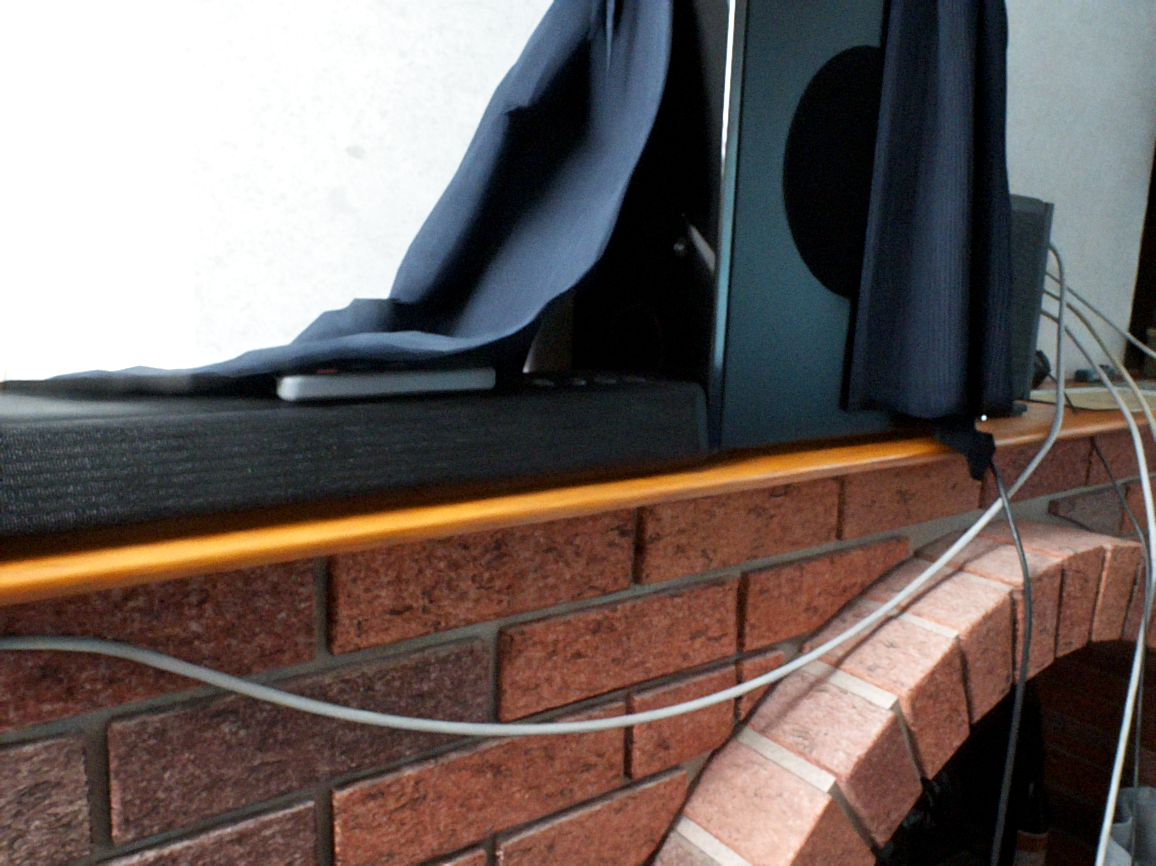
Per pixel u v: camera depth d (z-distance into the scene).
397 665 0.517
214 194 0.615
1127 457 1.069
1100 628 0.876
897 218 0.685
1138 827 1.159
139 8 0.663
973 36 0.662
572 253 0.566
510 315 0.581
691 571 0.652
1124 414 0.949
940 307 0.678
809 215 0.631
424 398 0.476
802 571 0.731
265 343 0.653
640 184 0.649
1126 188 1.411
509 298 0.592
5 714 0.400
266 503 0.421
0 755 0.404
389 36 0.670
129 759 0.436
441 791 0.549
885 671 0.704
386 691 0.515
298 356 0.431
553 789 0.604
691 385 0.591
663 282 0.636
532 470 0.509
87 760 0.427
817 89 0.615
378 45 0.666
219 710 0.458
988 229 0.699
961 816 1.255
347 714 0.484
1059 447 0.960
